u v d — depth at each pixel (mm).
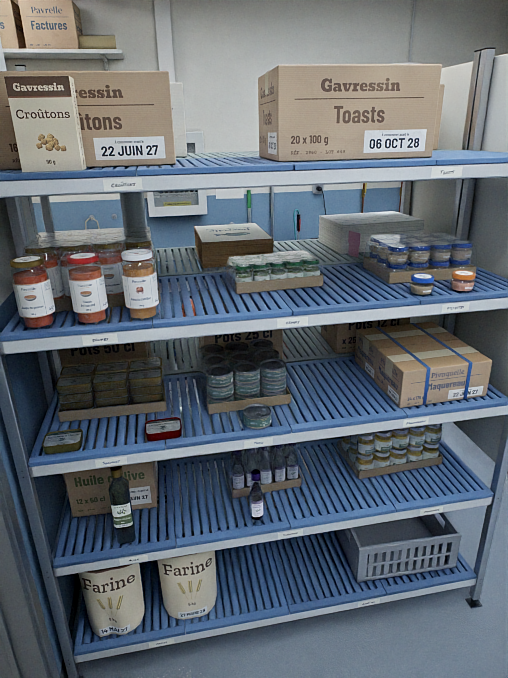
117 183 1111
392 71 1219
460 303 1403
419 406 1561
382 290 1466
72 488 1607
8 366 1393
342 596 1800
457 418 1561
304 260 1503
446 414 1547
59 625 1562
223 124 3510
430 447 1847
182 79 3355
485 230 1699
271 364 1623
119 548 1526
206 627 1698
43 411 1716
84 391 1499
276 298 1416
